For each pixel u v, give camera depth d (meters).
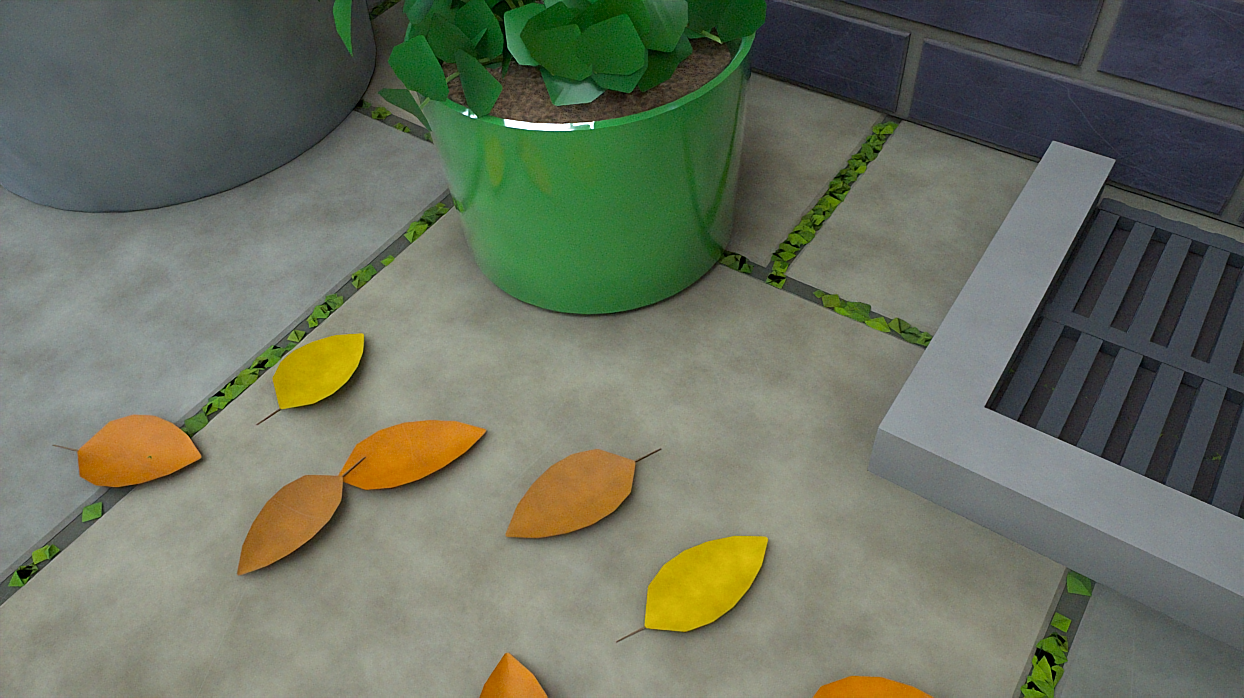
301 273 0.631
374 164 0.703
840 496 0.497
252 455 0.537
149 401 0.567
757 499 0.499
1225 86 0.555
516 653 0.452
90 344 0.600
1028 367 0.531
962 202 0.640
